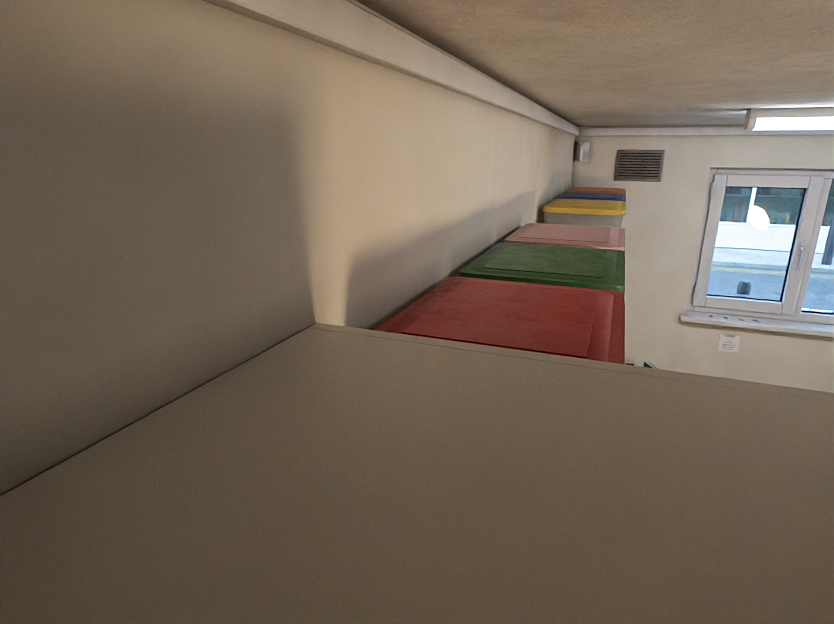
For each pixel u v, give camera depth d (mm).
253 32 399
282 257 467
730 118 2254
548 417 343
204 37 355
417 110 724
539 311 690
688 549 229
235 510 252
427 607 199
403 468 286
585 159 2932
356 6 503
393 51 590
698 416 345
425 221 804
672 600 203
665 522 246
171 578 212
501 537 235
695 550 228
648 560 223
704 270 2994
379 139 623
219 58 370
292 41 446
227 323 409
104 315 308
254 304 437
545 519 247
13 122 251
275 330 469
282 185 455
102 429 315
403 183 707
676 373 413
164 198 339
